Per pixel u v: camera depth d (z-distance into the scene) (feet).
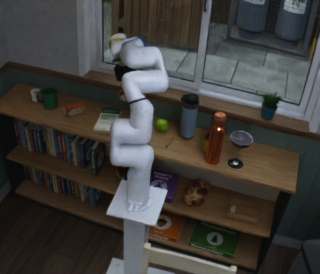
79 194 9.116
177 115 7.453
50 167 8.234
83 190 8.782
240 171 6.511
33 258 7.903
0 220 8.620
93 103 7.842
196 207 7.586
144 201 5.602
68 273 7.694
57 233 8.481
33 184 9.288
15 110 7.537
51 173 8.148
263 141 7.121
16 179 9.047
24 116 7.398
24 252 8.000
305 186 7.361
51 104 7.537
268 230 7.183
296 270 6.153
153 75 4.805
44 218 8.785
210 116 7.218
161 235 8.159
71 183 8.879
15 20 7.461
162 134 7.181
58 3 6.922
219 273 4.854
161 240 8.237
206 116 7.246
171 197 7.498
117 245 8.344
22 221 8.660
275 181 6.354
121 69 6.130
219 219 7.368
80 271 7.757
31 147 8.530
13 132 8.478
